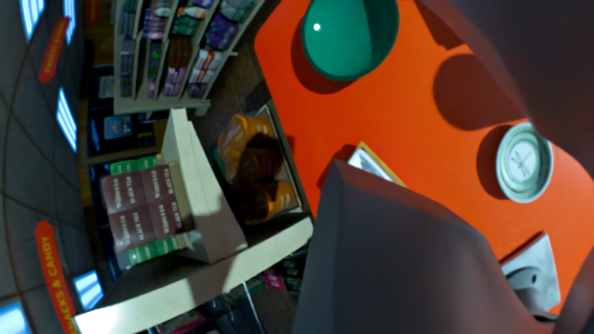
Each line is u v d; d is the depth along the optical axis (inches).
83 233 77.78
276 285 38.92
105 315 6.58
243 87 80.23
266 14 63.54
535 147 4.76
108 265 90.64
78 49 79.52
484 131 7.26
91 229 88.59
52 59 31.52
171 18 49.55
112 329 6.49
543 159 4.37
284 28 16.07
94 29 89.37
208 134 113.25
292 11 15.03
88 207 90.95
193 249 16.24
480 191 7.79
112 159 112.49
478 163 7.75
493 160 7.05
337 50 12.44
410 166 10.88
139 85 81.42
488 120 6.98
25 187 25.28
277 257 15.76
